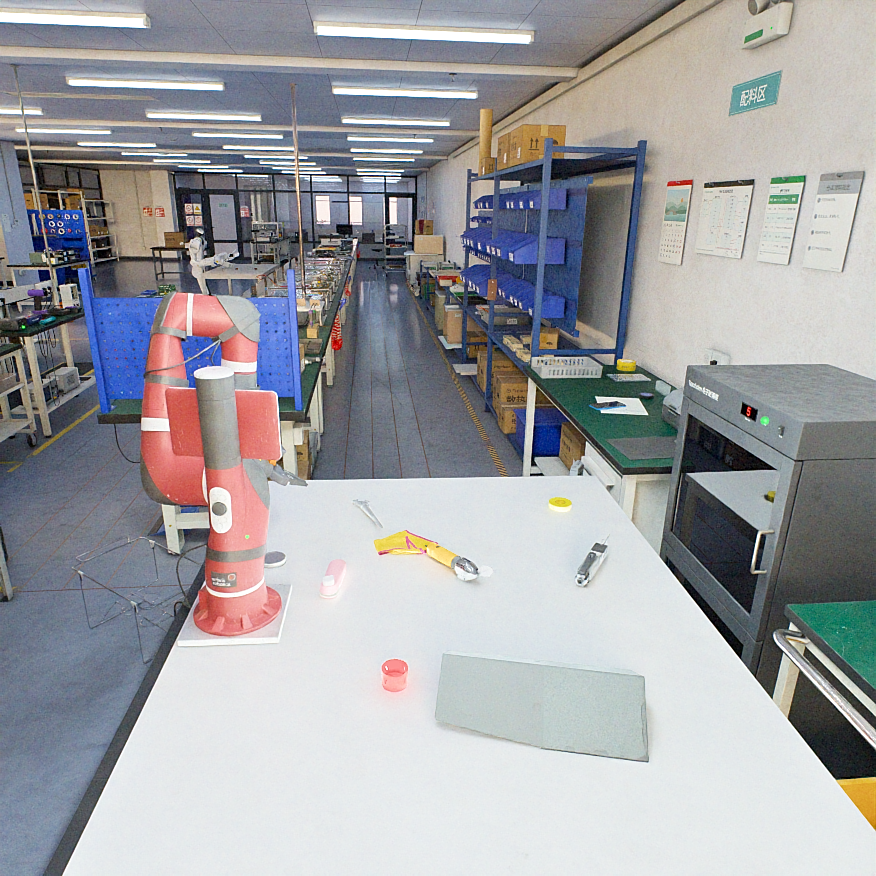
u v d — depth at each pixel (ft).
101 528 11.507
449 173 41.640
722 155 9.640
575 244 12.810
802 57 7.835
